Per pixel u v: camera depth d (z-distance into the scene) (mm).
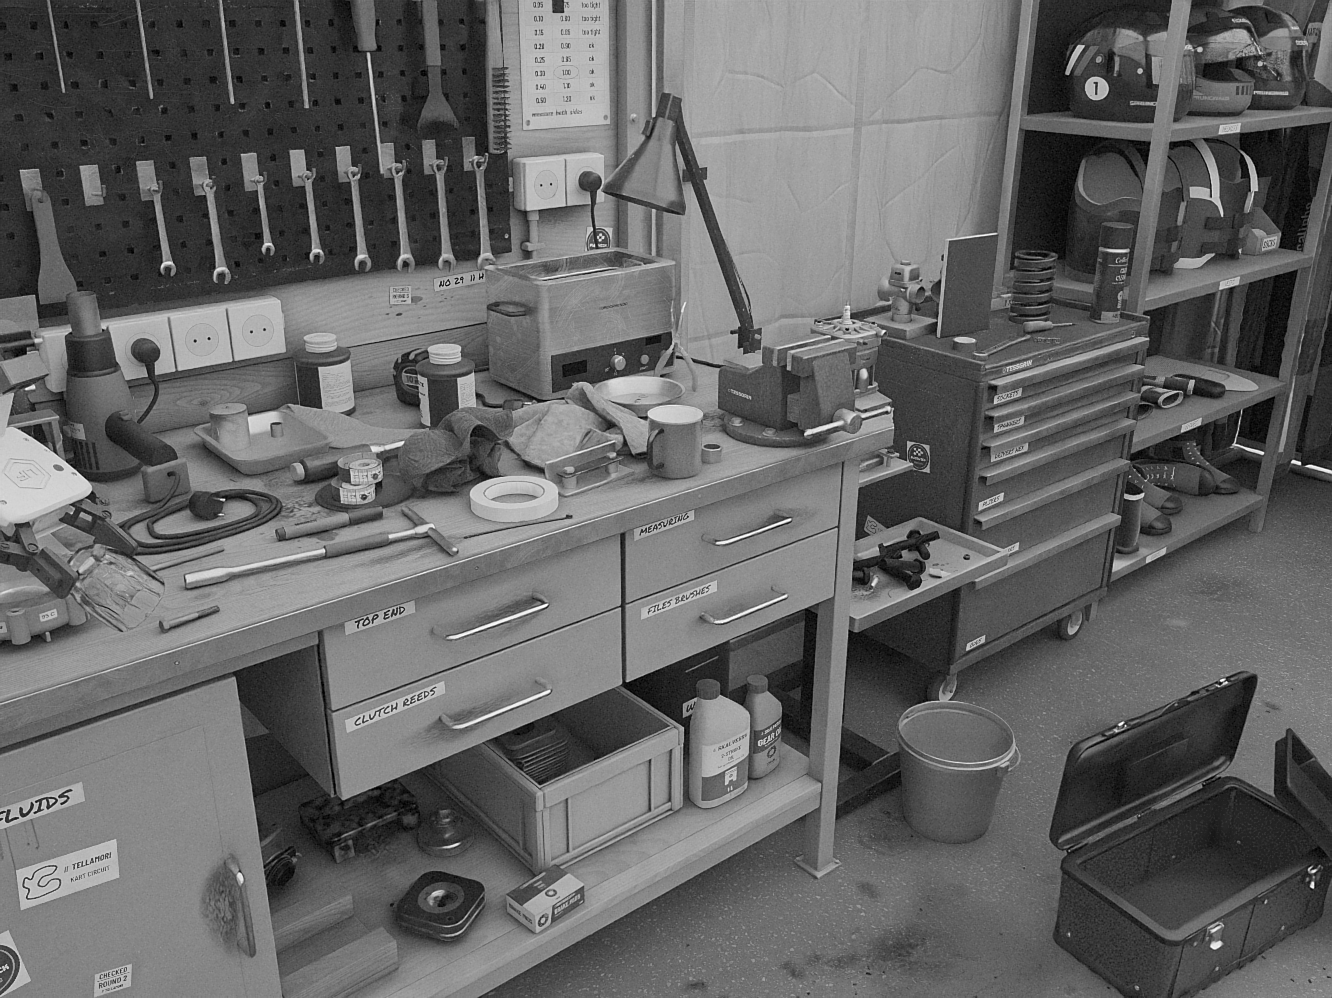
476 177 2063
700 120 2487
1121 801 2143
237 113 1813
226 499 1648
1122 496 2952
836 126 2759
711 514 1815
